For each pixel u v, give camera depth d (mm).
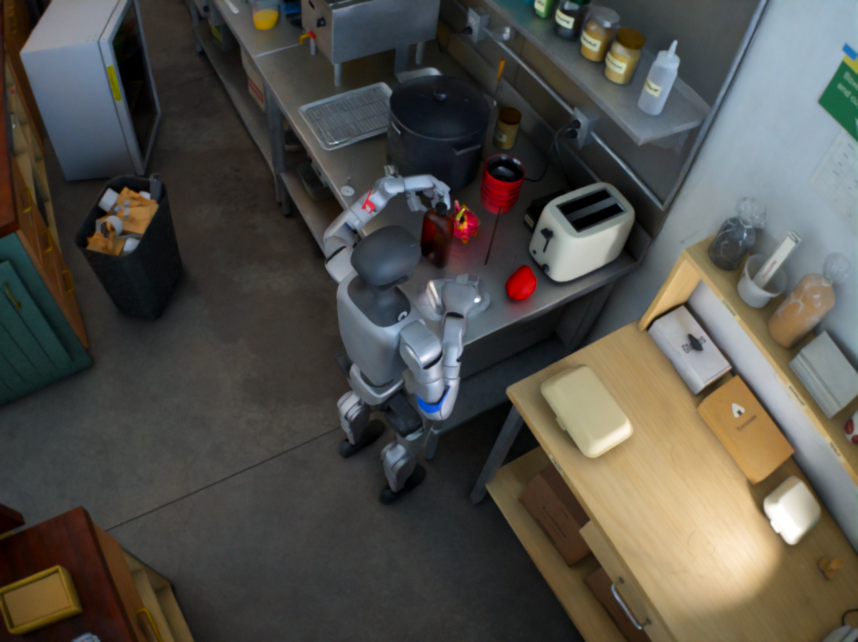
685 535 1487
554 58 1546
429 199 1987
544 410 1643
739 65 1326
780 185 1371
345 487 2395
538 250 1846
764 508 1495
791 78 1218
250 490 2347
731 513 1524
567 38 1592
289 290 2840
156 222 2415
